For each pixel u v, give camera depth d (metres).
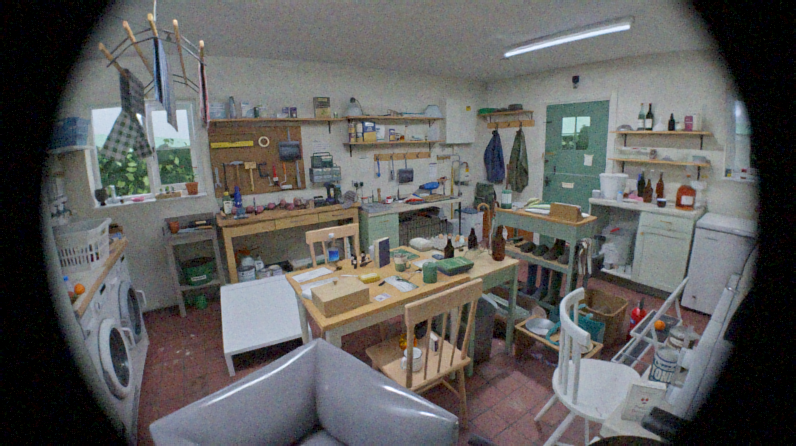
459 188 4.230
